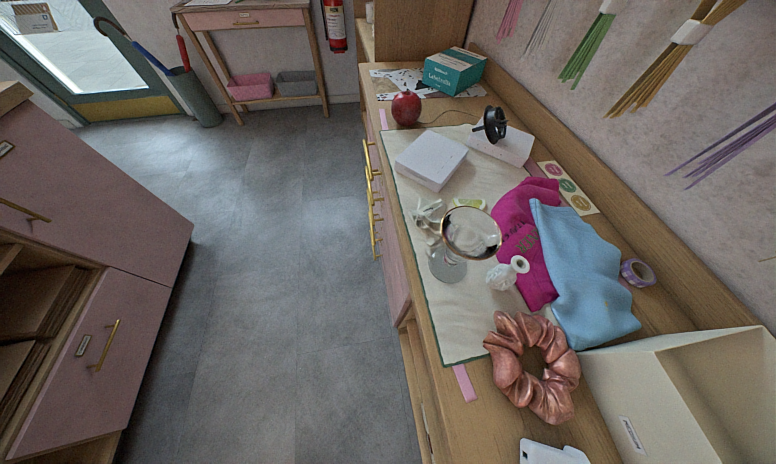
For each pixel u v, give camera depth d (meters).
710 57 0.251
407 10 0.674
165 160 1.686
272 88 1.880
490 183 0.429
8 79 1.522
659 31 0.293
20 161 0.581
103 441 0.713
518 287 0.301
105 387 0.706
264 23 1.412
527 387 0.225
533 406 0.221
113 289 0.782
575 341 0.264
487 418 0.228
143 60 1.634
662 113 0.305
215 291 1.136
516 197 0.365
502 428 0.223
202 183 1.561
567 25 0.421
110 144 1.779
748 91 0.228
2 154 0.548
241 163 1.692
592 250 0.320
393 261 0.651
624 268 0.326
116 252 0.811
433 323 0.282
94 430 0.656
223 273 1.193
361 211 1.472
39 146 0.625
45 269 0.688
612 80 0.362
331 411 0.881
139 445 0.784
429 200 0.398
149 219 0.970
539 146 0.508
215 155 1.735
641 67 0.320
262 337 1.026
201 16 1.317
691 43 0.236
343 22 1.587
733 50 0.233
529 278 0.303
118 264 0.813
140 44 1.540
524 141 0.471
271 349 0.999
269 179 1.605
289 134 1.917
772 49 0.209
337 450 0.812
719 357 0.226
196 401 0.873
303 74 1.918
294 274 1.210
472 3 0.686
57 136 0.671
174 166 1.651
